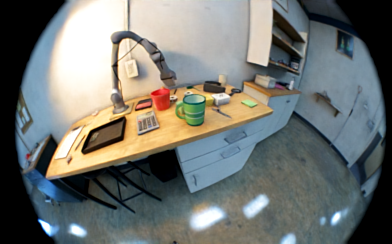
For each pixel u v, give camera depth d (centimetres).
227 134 49.4
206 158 55.1
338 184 51.6
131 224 59.4
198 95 41.5
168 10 38.6
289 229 46.7
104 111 57.6
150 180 102.8
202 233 62.4
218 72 88.4
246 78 105.4
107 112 55.8
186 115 40.1
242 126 51.1
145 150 32.8
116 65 37.4
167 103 51.7
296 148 131.9
